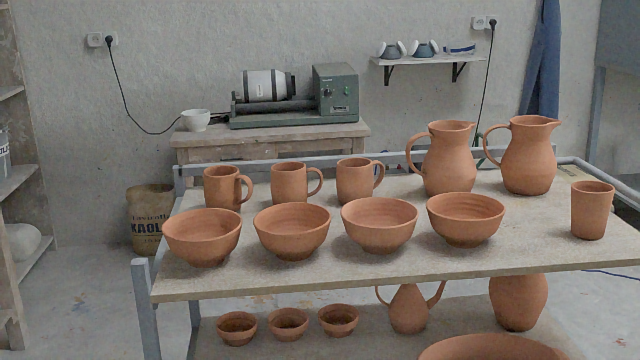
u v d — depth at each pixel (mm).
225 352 1484
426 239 1180
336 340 1516
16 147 3170
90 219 3388
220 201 1315
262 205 1382
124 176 3326
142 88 3180
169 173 3344
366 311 1639
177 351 2440
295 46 3185
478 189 1431
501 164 1406
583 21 3286
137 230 3222
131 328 2611
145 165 3317
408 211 1162
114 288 2951
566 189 1411
